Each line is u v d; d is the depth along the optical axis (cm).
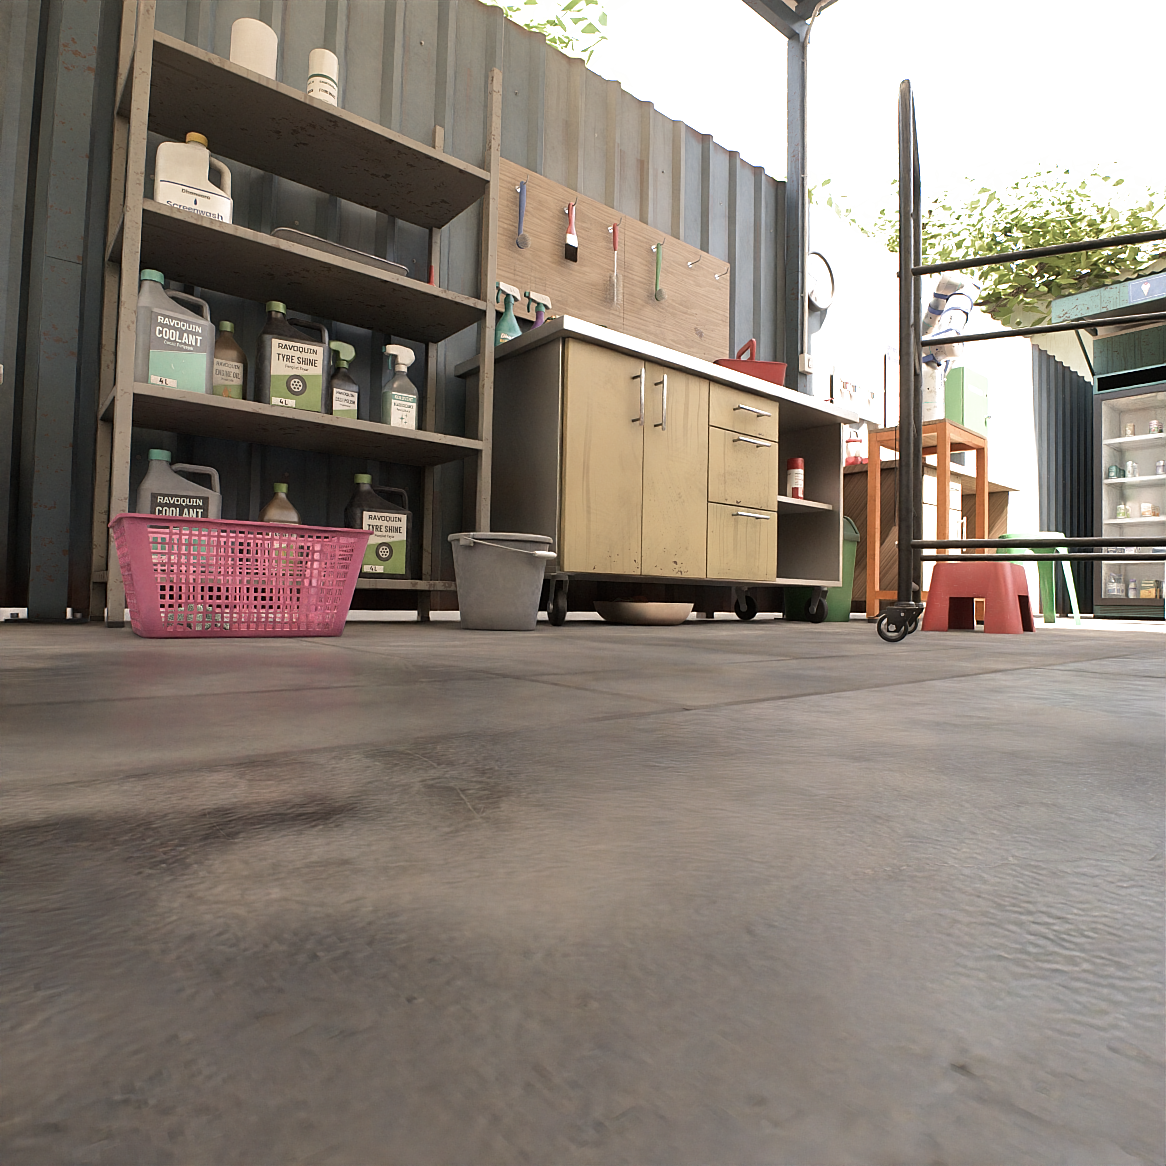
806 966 16.2
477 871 21.5
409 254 238.1
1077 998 14.9
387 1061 12.5
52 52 176.0
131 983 14.7
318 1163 10.2
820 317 388.3
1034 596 578.5
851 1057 12.9
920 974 15.9
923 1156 10.5
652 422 223.3
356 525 197.2
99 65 182.4
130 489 187.8
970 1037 13.5
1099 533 566.4
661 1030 13.7
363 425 185.1
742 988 15.2
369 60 229.0
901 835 25.6
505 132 261.9
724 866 22.4
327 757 36.1
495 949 16.7
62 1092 11.4
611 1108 11.5
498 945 16.9
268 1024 13.5
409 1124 11.0
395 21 232.1
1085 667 99.7
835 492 295.3
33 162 173.1
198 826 24.9
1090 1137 10.8
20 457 172.9
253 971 15.4
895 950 17.0
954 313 309.1
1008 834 25.8
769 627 237.3
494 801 29.0
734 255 340.3
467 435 241.9
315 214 218.3
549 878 21.1
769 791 31.4
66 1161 9.9
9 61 170.4
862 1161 10.4
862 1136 10.9
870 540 306.6
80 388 180.7
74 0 168.8
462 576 176.5
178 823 25.1
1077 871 22.2
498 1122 11.1
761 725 48.2
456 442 202.1
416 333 227.5
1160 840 25.2
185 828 24.6
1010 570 222.8
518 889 20.3
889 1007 14.5
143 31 153.0
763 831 25.9
